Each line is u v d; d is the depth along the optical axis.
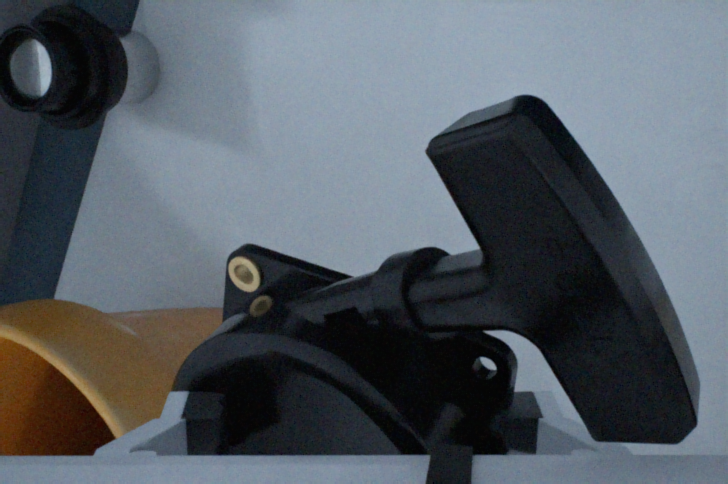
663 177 0.331
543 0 0.339
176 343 0.353
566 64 0.339
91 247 0.457
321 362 0.223
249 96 0.401
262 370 0.233
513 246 0.182
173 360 0.340
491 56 0.351
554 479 0.191
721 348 0.333
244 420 0.245
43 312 0.322
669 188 0.331
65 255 0.468
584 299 0.179
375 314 0.219
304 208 0.399
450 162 0.178
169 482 0.189
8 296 0.499
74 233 0.460
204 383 0.246
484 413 0.241
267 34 0.392
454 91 0.360
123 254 0.449
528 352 0.366
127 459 0.198
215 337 0.241
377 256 0.388
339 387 0.222
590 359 0.188
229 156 0.411
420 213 0.376
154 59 0.415
